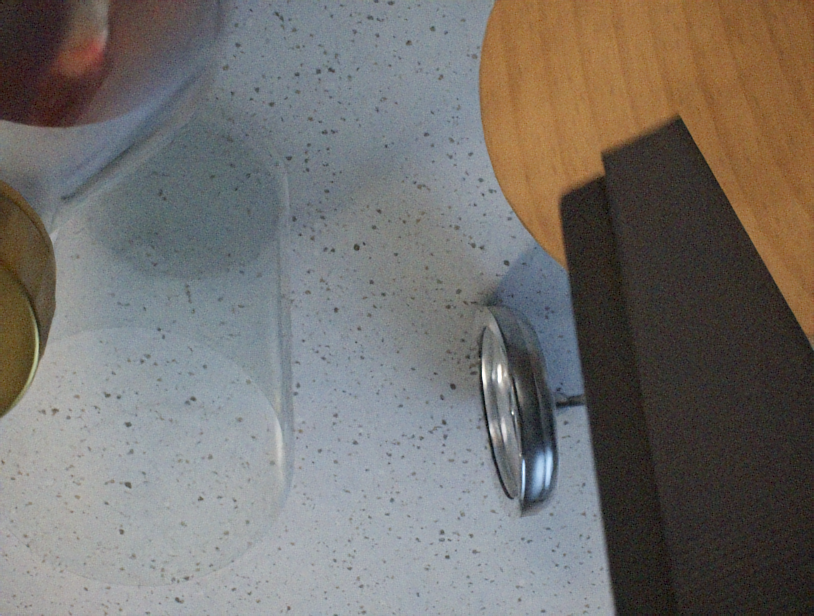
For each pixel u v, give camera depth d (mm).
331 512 651
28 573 661
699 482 57
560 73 223
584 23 229
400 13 577
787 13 225
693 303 64
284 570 661
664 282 66
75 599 666
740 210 203
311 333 622
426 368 628
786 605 52
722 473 57
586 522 653
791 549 53
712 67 222
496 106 218
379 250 610
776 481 56
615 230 70
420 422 636
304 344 624
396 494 648
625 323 67
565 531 654
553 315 619
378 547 657
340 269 612
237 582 663
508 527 653
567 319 620
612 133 215
